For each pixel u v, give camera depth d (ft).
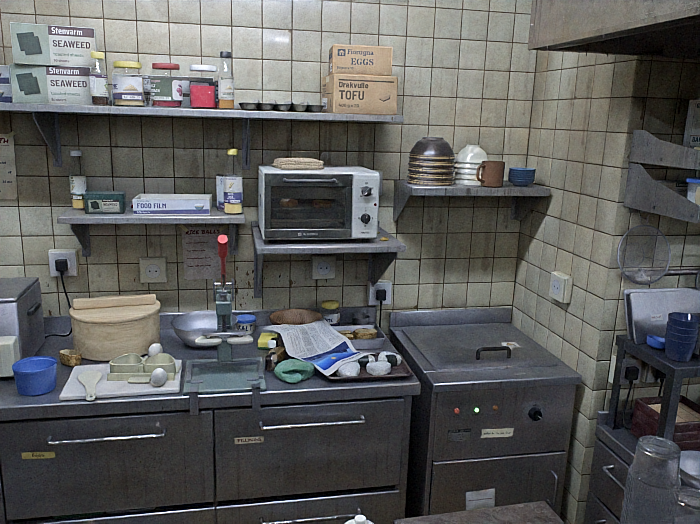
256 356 6.504
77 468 5.598
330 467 6.106
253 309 7.444
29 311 6.051
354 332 6.957
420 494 6.637
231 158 6.977
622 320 6.257
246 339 5.834
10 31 5.660
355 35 6.926
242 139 6.930
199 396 5.564
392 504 6.350
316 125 7.076
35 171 6.610
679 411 6.058
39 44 5.756
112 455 5.634
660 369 5.617
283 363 5.985
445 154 6.815
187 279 7.186
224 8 6.598
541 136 7.323
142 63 6.568
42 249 6.810
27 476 5.524
